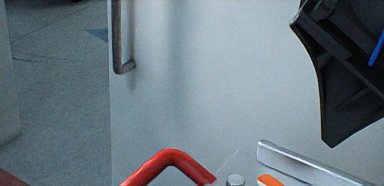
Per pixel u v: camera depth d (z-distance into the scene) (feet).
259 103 2.878
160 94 3.263
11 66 7.008
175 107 3.238
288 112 2.799
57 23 10.374
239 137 3.054
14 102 7.264
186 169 2.291
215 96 3.028
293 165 2.292
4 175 6.908
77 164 7.142
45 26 10.252
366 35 1.353
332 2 1.359
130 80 3.358
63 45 9.695
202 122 3.165
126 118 3.527
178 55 3.056
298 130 2.810
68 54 9.446
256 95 2.868
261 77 2.803
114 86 3.464
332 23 1.442
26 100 8.269
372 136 2.586
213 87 3.010
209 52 2.924
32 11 10.743
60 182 6.853
